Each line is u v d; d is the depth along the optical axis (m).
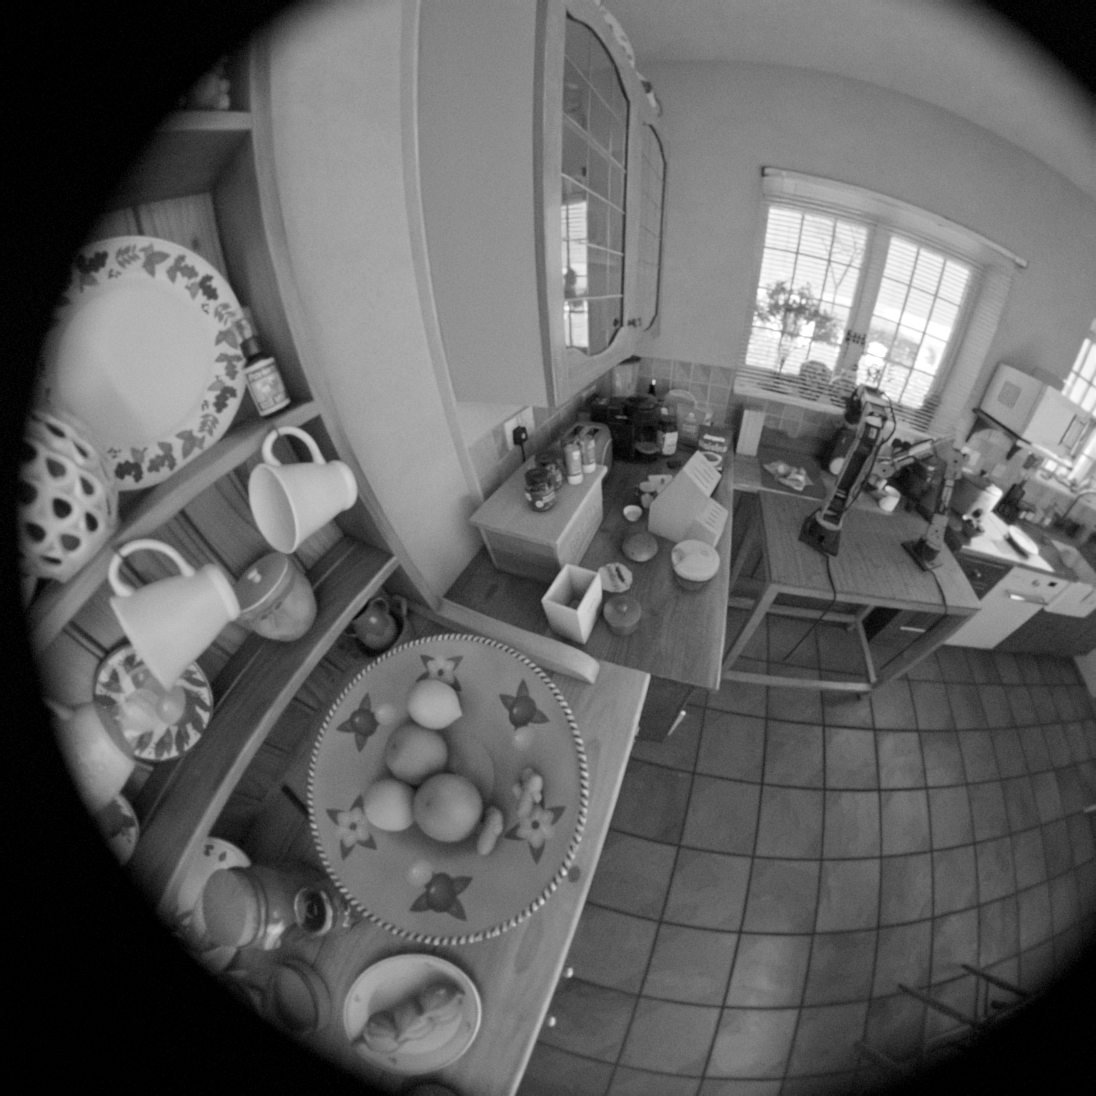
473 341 0.515
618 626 0.655
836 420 1.006
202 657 0.175
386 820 0.211
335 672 0.404
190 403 0.139
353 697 0.326
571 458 0.756
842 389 1.307
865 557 0.916
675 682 0.625
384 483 0.515
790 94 0.533
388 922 0.128
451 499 0.724
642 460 1.263
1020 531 1.008
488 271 0.421
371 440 0.465
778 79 0.500
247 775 0.196
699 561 0.746
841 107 0.507
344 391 0.384
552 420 1.079
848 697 1.306
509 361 0.529
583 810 0.268
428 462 0.624
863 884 0.635
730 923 0.612
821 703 1.299
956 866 0.553
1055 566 0.850
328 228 0.241
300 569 0.339
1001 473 1.162
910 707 1.210
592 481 0.821
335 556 0.381
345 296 0.323
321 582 0.345
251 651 0.234
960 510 1.116
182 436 0.134
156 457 0.108
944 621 1.267
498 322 0.482
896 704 1.237
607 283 0.656
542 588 0.785
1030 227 0.453
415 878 0.185
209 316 0.129
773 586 0.858
